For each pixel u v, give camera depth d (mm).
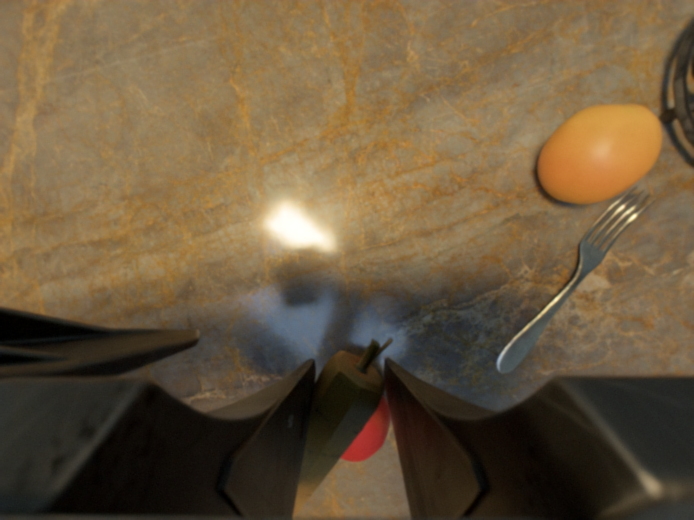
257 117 234
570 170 177
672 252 222
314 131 232
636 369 234
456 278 237
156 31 233
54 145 249
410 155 229
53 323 81
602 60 212
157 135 242
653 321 229
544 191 224
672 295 226
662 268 224
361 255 240
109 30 235
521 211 227
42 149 251
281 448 75
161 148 243
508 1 212
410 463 87
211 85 234
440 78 221
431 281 238
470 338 241
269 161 237
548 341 237
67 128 247
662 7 205
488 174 226
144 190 248
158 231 251
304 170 236
